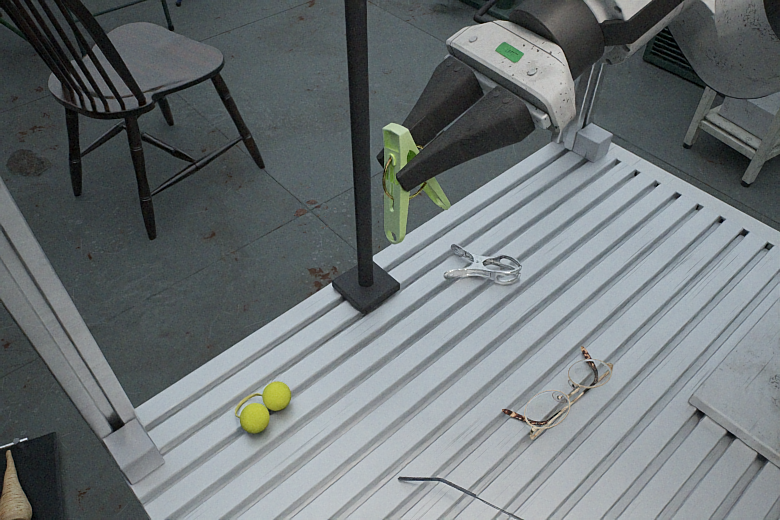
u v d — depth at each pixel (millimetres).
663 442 633
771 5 359
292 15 3127
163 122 2502
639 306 752
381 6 3197
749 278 783
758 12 374
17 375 1700
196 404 660
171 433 637
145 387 1676
